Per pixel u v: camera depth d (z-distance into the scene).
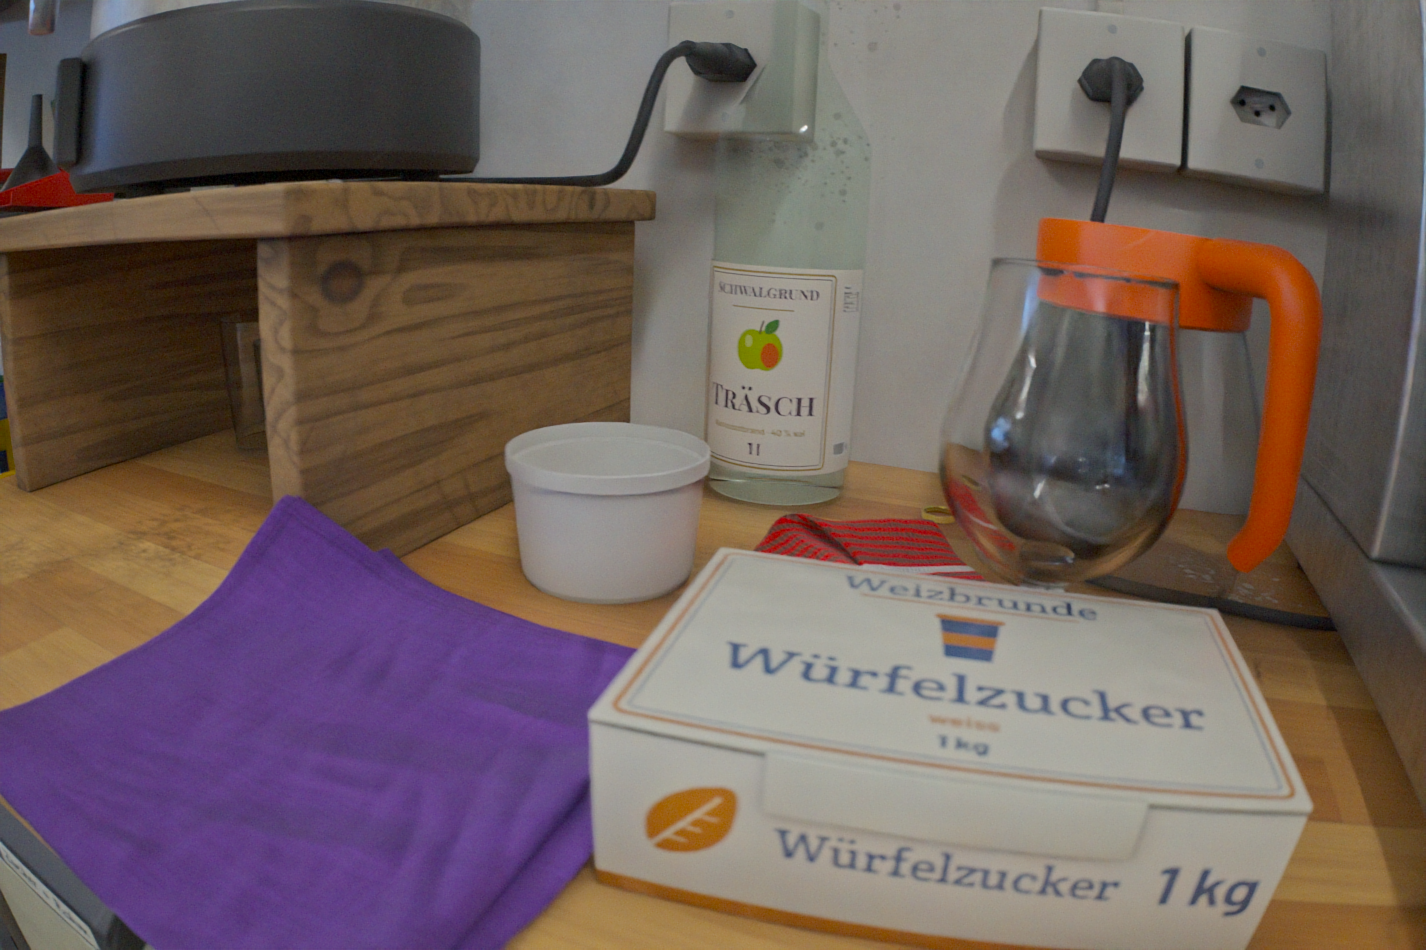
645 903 0.207
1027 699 0.209
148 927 0.164
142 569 0.365
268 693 0.274
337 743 0.252
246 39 0.335
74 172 0.362
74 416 0.474
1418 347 0.280
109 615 0.318
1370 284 0.333
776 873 0.196
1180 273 0.341
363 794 0.230
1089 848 0.173
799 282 0.457
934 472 0.592
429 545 0.422
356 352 0.357
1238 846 0.165
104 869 0.177
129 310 0.504
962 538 0.467
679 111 0.542
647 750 0.196
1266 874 0.165
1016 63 0.506
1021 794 0.173
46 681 0.262
